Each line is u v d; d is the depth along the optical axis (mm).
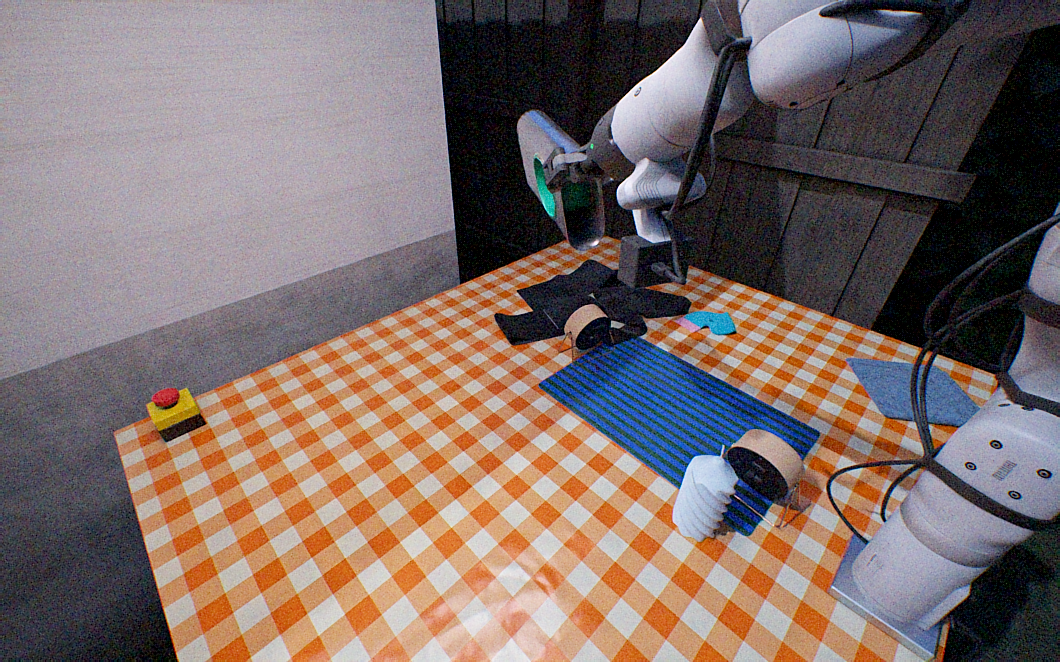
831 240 1473
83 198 803
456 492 750
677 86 332
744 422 883
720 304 1258
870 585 589
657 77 355
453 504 731
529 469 789
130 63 776
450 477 774
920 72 1174
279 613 595
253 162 967
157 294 941
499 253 2796
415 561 653
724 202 1685
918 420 508
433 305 1244
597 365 1017
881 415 904
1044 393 445
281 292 1125
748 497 743
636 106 379
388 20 1043
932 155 1229
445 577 635
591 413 900
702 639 573
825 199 1449
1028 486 418
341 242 1184
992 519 452
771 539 685
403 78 1123
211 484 759
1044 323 394
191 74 838
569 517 713
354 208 1171
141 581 1172
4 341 805
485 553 664
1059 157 1728
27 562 971
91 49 738
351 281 1251
